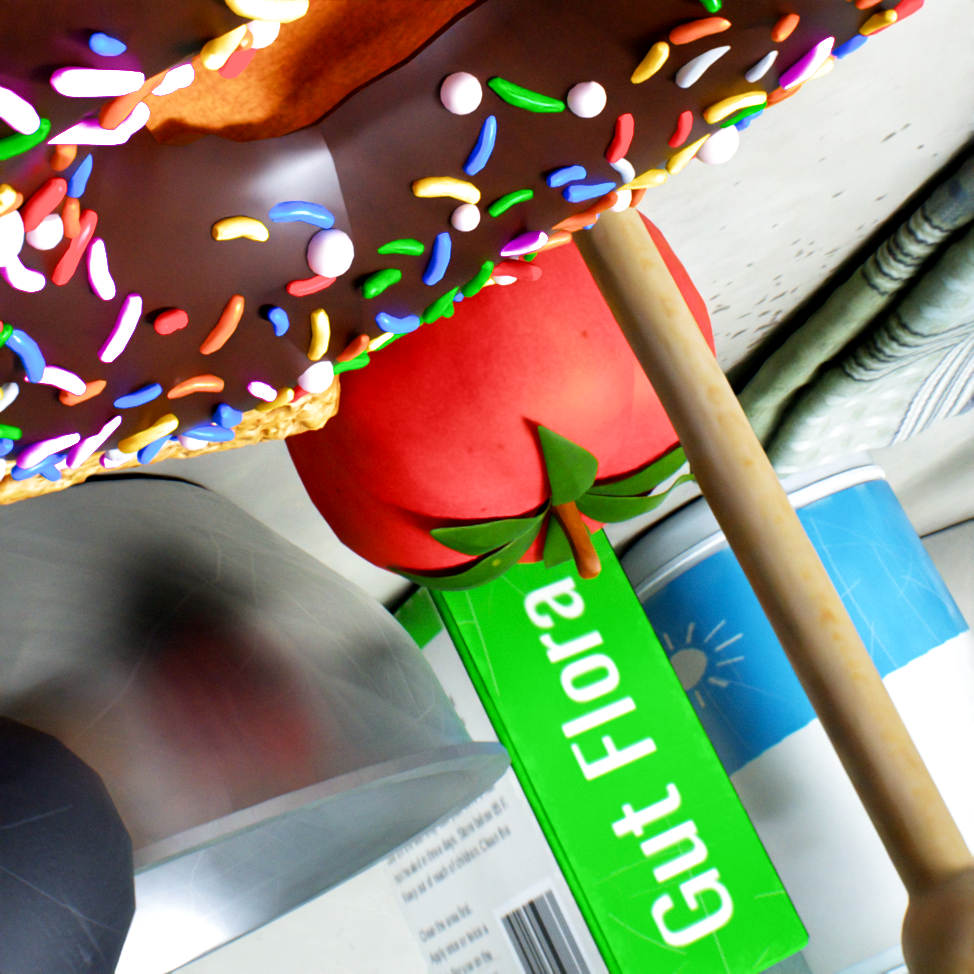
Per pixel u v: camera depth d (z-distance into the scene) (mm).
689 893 433
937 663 502
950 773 487
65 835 132
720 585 514
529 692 446
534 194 142
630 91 136
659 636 531
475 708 445
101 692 248
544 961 442
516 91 135
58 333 122
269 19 85
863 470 530
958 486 757
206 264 131
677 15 132
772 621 173
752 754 506
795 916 439
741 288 364
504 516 239
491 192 140
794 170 317
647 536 531
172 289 129
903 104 312
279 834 369
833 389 401
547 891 434
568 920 429
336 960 569
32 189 104
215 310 133
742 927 433
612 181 145
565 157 140
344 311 141
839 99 296
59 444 130
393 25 141
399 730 275
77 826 134
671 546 523
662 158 145
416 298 145
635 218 187
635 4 132
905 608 508
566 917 429
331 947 571
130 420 134
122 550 274
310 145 134
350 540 255
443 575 252
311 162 134
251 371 140
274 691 262
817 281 384
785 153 307
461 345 231
